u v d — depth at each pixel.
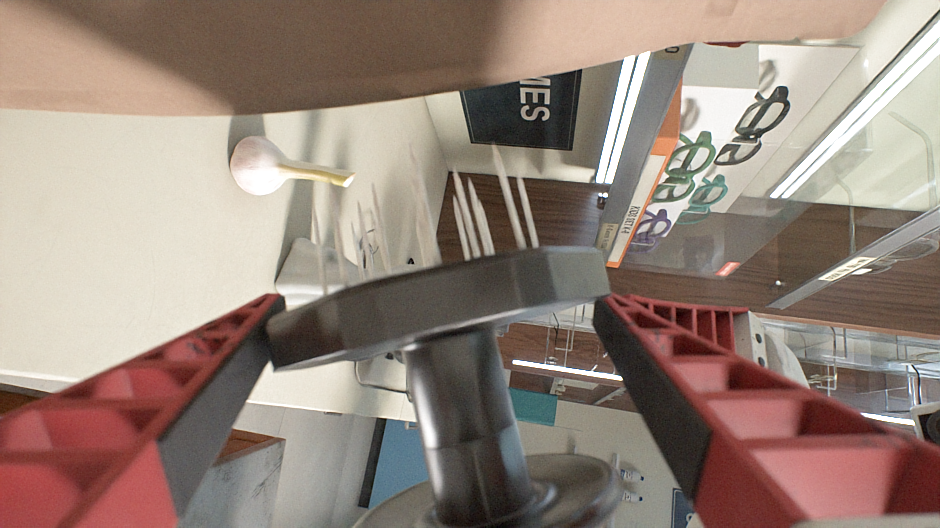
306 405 0.429
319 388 0.450
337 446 2.527
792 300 0.637
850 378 1.661
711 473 0.076
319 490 2.378
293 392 0.404
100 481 0.062
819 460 0.072
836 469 0.073
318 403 0.452
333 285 0.352
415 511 0.127
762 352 0.214
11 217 0.182
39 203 0.191
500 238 0.776
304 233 0.390
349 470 2.733
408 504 0.131
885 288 0.678
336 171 0.291
